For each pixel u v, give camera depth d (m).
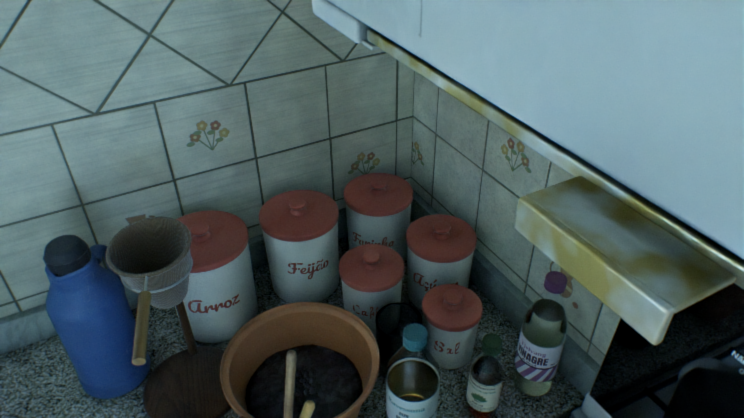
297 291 1.154
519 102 0.249
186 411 0.962
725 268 0.190
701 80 0.172
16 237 1.001
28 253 1.026
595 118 0.213
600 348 0.949
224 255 1.000
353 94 1.180
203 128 1.061
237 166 1.138
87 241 1.068
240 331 0.964
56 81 0.903
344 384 0.958
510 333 1.111
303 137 1.176
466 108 1.092
